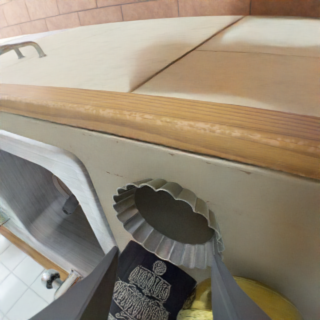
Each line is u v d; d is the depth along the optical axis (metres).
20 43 0.434
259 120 0.122
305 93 0.189
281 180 0.119
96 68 0.330
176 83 0.238
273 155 0.112
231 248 0.177
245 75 0.238
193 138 0.132
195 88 0.221
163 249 0.211
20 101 0.206
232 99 0.193
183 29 0.555
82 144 0.194
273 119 0.122
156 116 0.140
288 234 0.138
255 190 0.132
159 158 0.157
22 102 0.205
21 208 0.562
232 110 0.135
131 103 0.159
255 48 0.332
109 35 0.622
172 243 0.210
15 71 0.409
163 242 0.213
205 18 0.724
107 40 0.547
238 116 0.128
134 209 0.210
